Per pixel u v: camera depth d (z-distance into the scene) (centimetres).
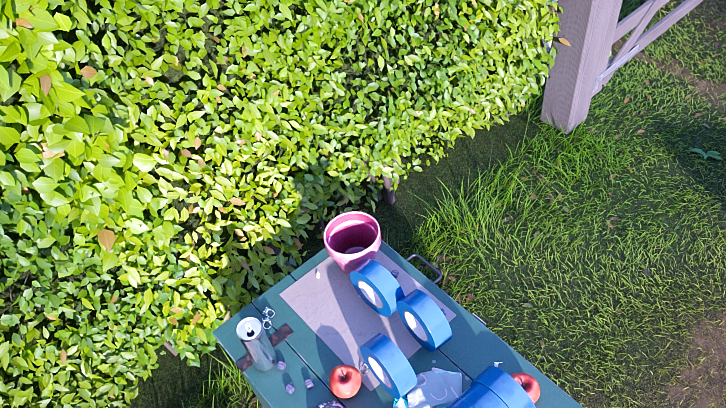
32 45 104.8
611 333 192.0
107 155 126.8
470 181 243.2
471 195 238.1
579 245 216.2
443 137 232.9
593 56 229.8
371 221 147.5
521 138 256.4
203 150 170.0
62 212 128.4
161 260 157.1
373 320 141.6
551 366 187.0
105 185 130.9
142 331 171.7
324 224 236.7
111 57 123.7
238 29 142.5
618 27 241.6
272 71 150.0
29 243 133.6
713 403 171.1
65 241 135.3
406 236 228.2
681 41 289.3
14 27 105.1
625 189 231.1
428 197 240.0
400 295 134.9
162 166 149.7
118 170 134.0
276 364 136.9
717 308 193.1
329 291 148.4
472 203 235.3
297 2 146.0
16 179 112.8
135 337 172.0
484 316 201.6
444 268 215.9
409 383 121.2
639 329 191.7
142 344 179.9
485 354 132.8
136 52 133.9
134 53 133.5
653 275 204.3
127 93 133.7
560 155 247.0
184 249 159.2
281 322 144.2
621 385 180.2
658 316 192.7
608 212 224.6
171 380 198.7
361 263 139.4
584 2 208.8
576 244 215.7
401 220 233.7
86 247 139.7
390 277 133.8
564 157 246.0
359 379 127.7
